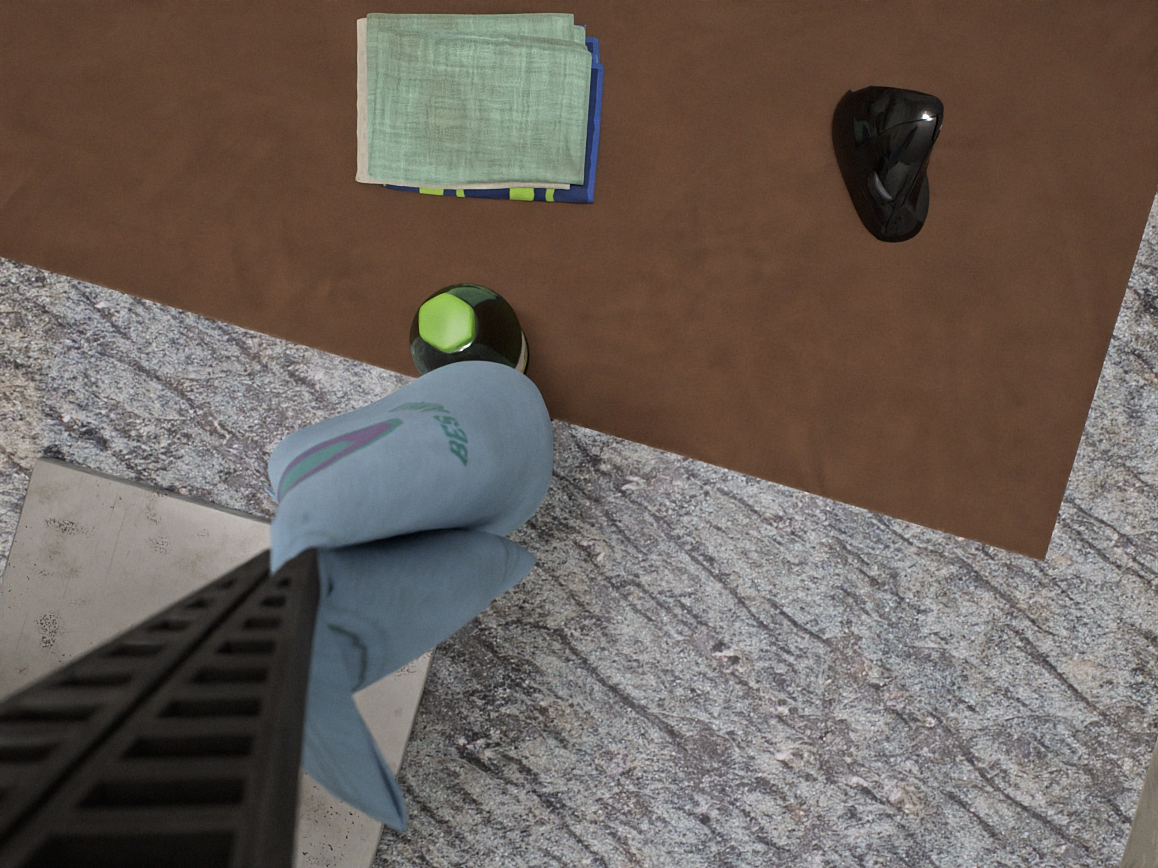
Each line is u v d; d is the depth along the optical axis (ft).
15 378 1.988
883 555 2.030
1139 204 2.024
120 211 1.983
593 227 2.003
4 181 1.978
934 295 2.019
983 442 2.027
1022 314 2.024
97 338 1.990
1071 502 2.036
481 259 1.999
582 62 1.963
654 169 2.003
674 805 2.032
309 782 1.969
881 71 2.008
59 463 1.951
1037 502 2.032
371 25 1.950
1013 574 2.037
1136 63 2.018
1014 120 2.016
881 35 2.007
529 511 1.286
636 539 2.020
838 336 2.017
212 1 1.979
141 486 1.956
